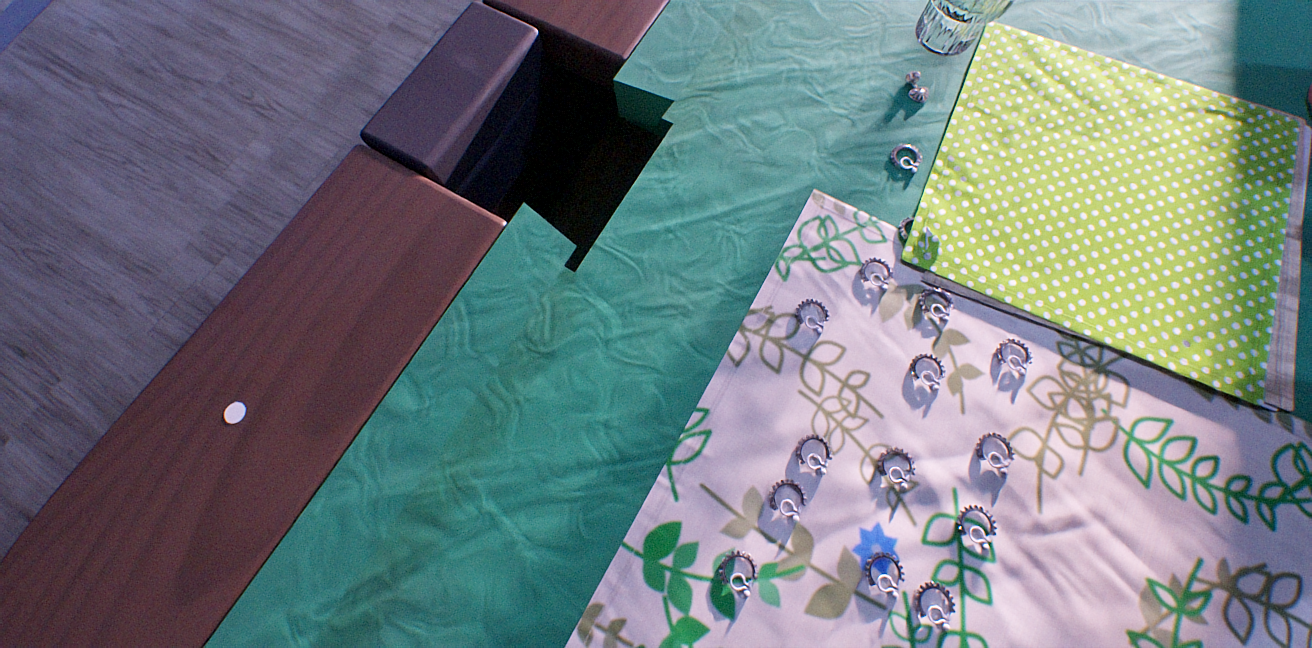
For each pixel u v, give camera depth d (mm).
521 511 304
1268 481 301
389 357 293
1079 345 326
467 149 354
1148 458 305
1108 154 365
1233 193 354
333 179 329
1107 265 340
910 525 297
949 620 279
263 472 275
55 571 263
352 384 288
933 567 290
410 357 294
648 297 343
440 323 298
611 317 339
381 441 280
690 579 291
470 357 294
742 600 287
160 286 1174
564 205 569
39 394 1104
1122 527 295
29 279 1185
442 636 285
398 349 294
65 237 1216
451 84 347
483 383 291
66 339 1140
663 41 358
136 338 1138
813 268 345
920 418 315
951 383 321
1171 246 343
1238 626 279
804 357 328
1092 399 316
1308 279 338
